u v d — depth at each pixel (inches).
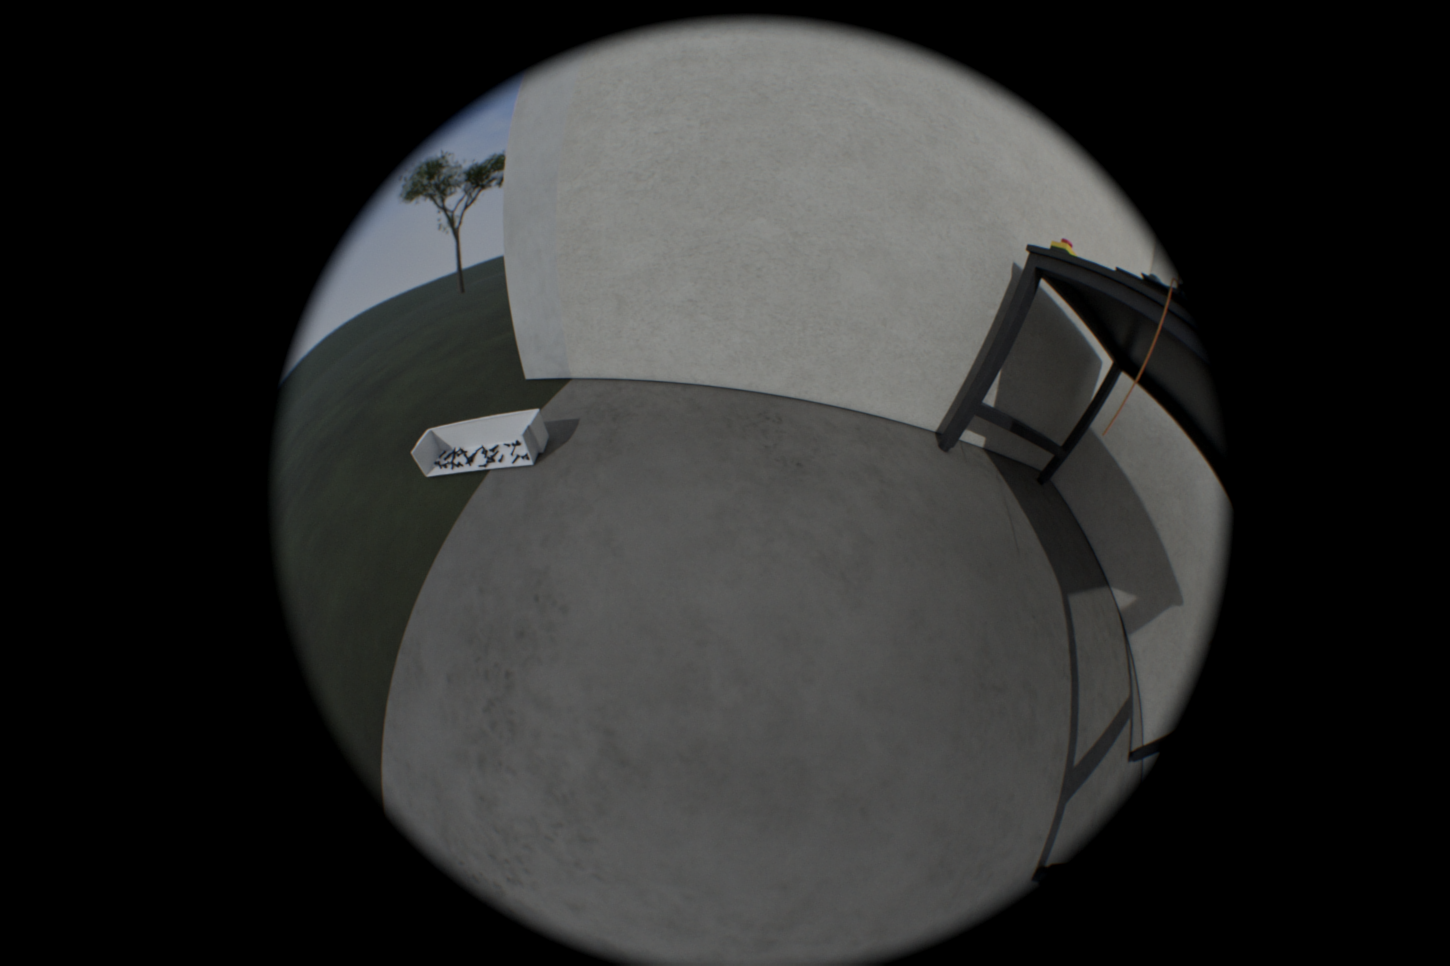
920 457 33.27
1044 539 27.35
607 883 4.04
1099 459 27.79
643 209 18.69
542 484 21.29
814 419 34.31
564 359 31.67
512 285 22.16
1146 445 15.71
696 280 25.61
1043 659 15.47
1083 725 9.14
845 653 16.21
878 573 20.69
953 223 16.73
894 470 30.12
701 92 7.62
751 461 27.07
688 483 23.99
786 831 8.32
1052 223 10.15
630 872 5.10
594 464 23.81
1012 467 39.25
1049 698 12.58
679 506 22.22
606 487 22.29
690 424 29.70
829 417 35.37
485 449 22.41
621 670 13.58
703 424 30.01
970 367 30.31
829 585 19.50
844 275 24.45
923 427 38.89
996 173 9.05
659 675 13.87
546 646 13.26
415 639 9.54
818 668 15.42
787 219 20.19
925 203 15.91
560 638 13.86
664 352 32.23
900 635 17.32
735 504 23.24
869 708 13.76
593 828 6.67
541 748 9.09
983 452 39.63
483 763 6.80
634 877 4.89
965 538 24.76
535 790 7.13
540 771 8.10
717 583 18.45
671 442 27.27
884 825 8.17
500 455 22.22
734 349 32.11
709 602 17.47
